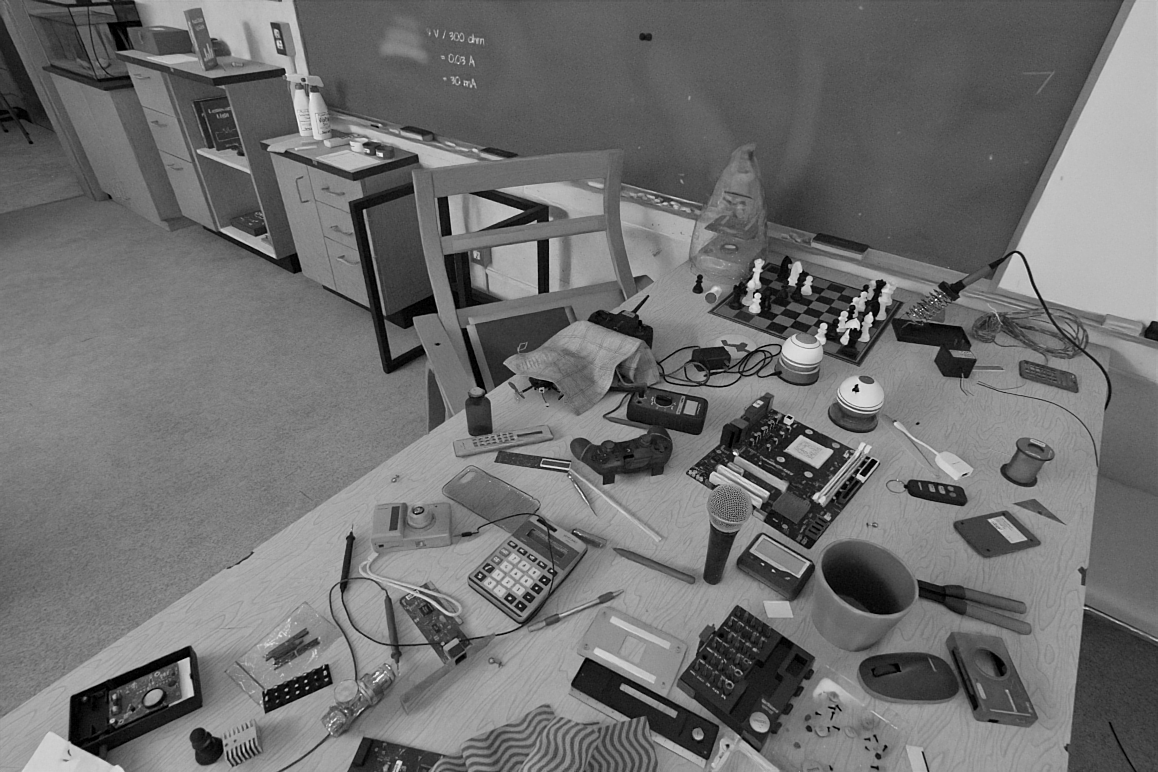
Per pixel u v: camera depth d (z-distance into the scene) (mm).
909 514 893
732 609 760
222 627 724
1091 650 1520
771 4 1394
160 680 654
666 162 1741
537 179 1616
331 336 2598
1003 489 939
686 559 819
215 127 2895
